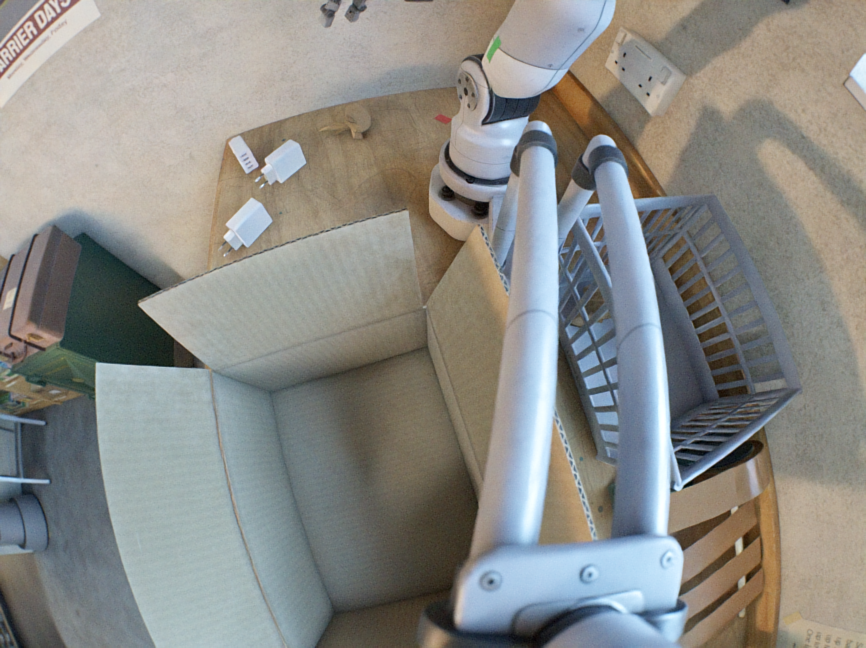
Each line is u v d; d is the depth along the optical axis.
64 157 0.420
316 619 0.256
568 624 0.054
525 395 0.092
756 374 0.337
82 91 0.321
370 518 0.345
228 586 0.181
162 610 0.127
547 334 0.102
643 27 0.323
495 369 0.203
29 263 0.456
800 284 0.247
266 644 0.173
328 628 0.262
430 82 0.717
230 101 0.580
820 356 0.229
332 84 0.647
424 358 0.408
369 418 0.382
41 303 0.461
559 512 0.163
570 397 0.403
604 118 0.494
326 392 0.389
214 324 0.218
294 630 0.211
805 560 0.210
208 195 0.820
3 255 0.465
